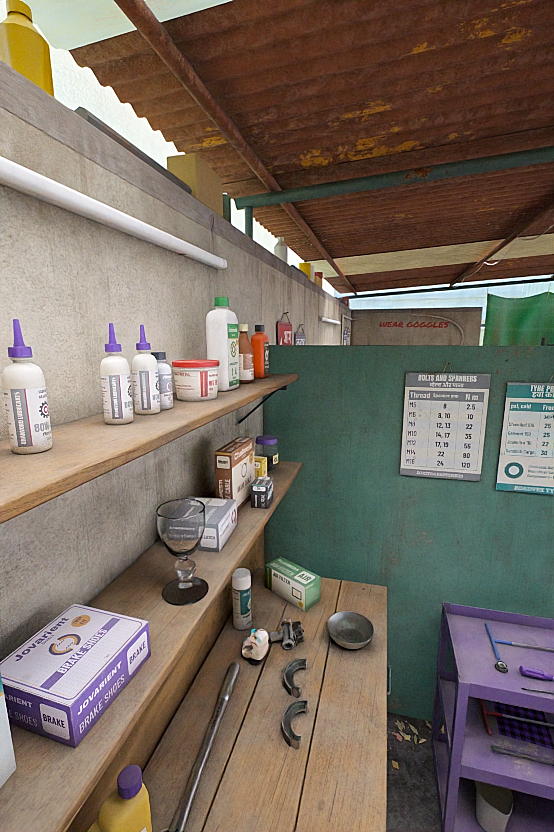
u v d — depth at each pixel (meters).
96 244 0.724
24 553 0.608
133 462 0.864
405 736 1.884
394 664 1.842
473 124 1.276
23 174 0.542
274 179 1.597
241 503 1.141
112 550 0.809
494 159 1.357
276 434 1.770
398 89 1.062
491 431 1.544
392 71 0.991
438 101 1.152
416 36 0.891
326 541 1.809
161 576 0.822
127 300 0.818
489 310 5.341
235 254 1.371
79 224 0.683
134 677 0.579
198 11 0.787
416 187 1.756
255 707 1.096
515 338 5.336
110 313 0.770
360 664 1.238
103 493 0.775
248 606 1.375
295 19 0.818
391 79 1.040
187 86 0.914
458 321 5.384
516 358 1.473
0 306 0.551
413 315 5.511
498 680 1.316
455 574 1.688
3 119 0.542
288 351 1.684
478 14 0.824
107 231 0.751
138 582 0.802
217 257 1.160
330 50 0.899
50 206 0.623
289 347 1.680
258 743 0.999
